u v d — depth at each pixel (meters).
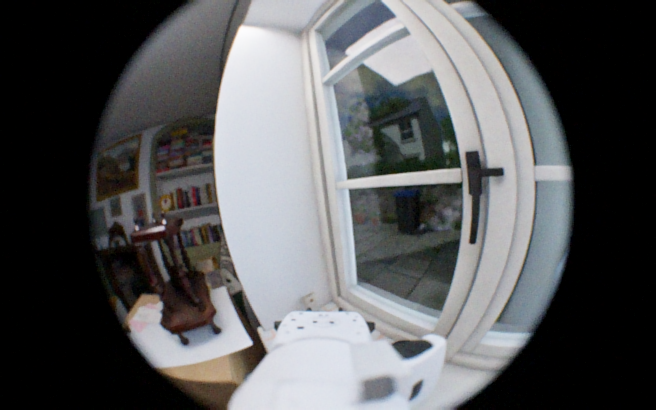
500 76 0.058
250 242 0.376
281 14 0.273
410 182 0.255
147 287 0.631
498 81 0.067
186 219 1.380
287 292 0.435
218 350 0.192
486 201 0.142
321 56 0.398
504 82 0.058
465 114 0.141
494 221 0.123
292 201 0.456
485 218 0.144
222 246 1.427
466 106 0.135
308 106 0.455
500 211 0.114
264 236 0.401
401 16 0.128
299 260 0.467
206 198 1.404
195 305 0.257
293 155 0.456
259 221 0.394
